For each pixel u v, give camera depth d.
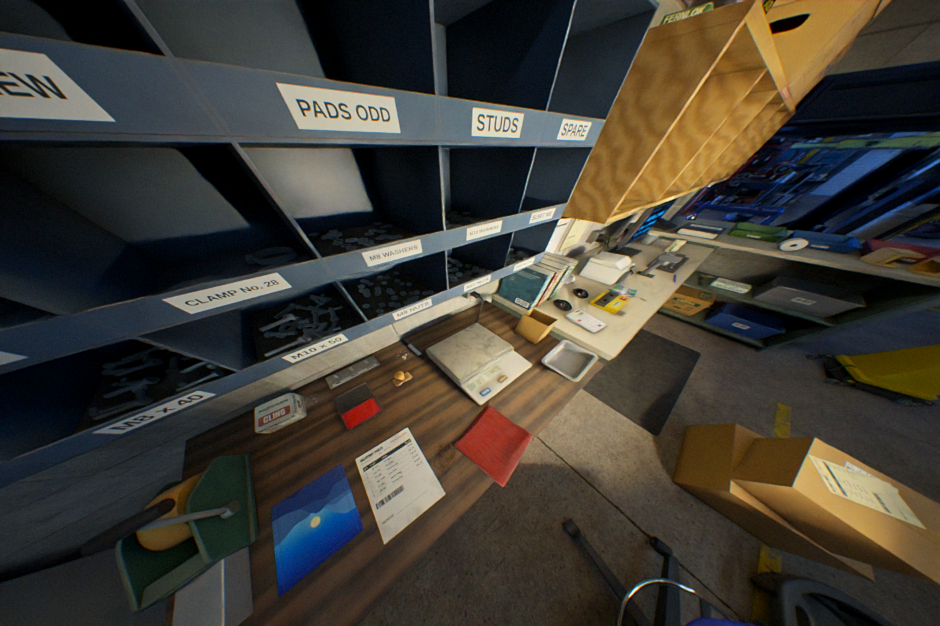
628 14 0.265
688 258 1.359
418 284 0.489
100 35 0.173
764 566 0.835
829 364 1.554
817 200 6.803
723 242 1.490
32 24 0.158
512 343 0.803
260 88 0.131
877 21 0.991
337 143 0.170
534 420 0.572
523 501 0.995
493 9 0.242
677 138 0.544
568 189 0.442
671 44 0.304
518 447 0.509
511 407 0.602
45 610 0.488
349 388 0.654
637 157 0.397
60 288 0.157
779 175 5.229
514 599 0.778
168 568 0.338
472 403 0.612
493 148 0.342
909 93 2.033
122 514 0.600
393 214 0.395
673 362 1.634
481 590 0.794
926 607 0.758
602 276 1.108
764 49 0.350
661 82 0.329
